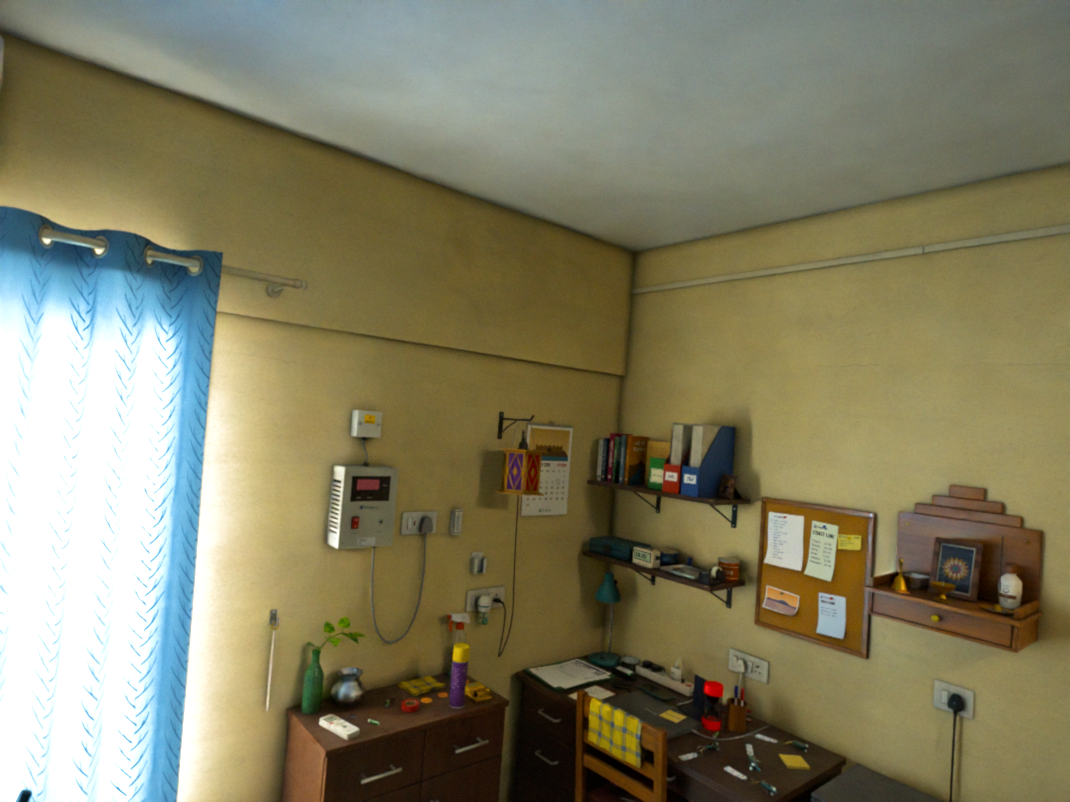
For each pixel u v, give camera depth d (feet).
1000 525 6.625
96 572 5.667
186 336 6.267
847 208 8.135
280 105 6.516
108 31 5.418
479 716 7.685
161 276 6.227
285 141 7.123
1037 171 6.666
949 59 4.926
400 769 6.857
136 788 6.138
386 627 8.120
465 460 8.842
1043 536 6.379
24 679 5.633
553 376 9.854
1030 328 6.600
